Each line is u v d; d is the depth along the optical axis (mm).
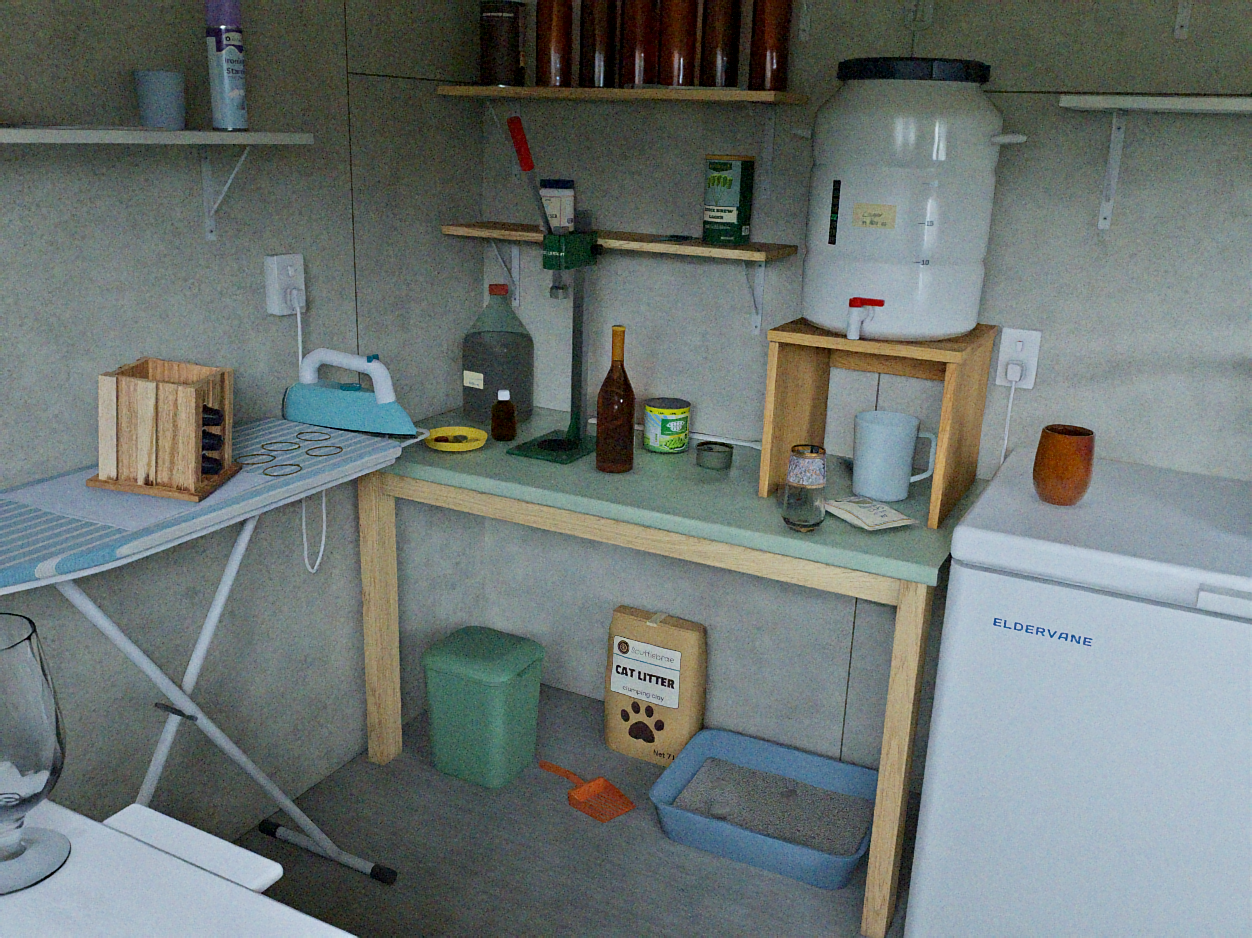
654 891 2193
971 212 1921
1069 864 1765
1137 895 1726
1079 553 1637
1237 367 2036
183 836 800
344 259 2305
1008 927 1841
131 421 1612
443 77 2491
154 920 712
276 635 2312
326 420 2102
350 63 2227
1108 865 1735
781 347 2067
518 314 2735
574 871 2244
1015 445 2256
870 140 1886
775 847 2219
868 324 1967
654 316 2563
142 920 712
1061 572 1654
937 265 1929
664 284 2531
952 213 1903
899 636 1906
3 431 1703
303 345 2241
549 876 2227
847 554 1879
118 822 814
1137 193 2042
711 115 2382
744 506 2083
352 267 2331
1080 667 1679
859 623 2514
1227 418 2064
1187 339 2063
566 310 2668
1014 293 2185
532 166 2184
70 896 731
